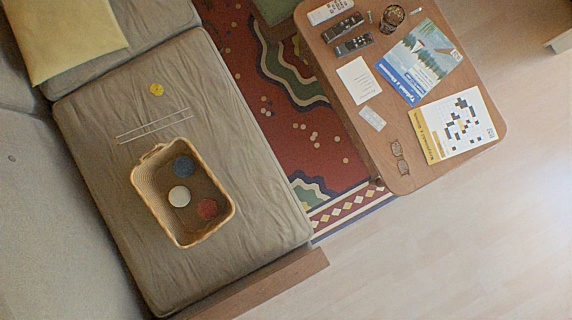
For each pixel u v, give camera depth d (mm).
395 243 1763
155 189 1308
